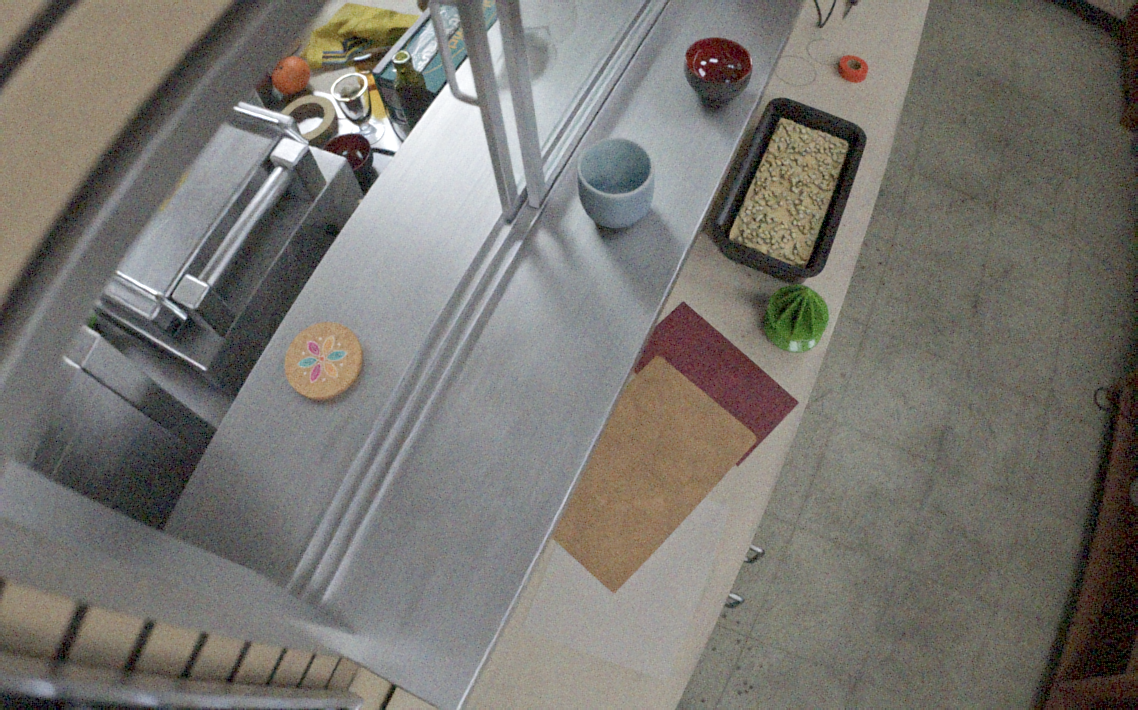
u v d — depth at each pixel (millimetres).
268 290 1080
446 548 795
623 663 969
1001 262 2194
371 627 763
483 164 991
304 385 870
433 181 984
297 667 671
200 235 987
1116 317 2098
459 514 810
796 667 1769
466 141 1008
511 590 775
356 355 882
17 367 258
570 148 969
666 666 964
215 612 476
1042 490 1899
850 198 1242
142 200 298
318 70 1410
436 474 829
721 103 1017
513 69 735
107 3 244
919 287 2171
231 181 1021
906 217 2271
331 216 1161
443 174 988
